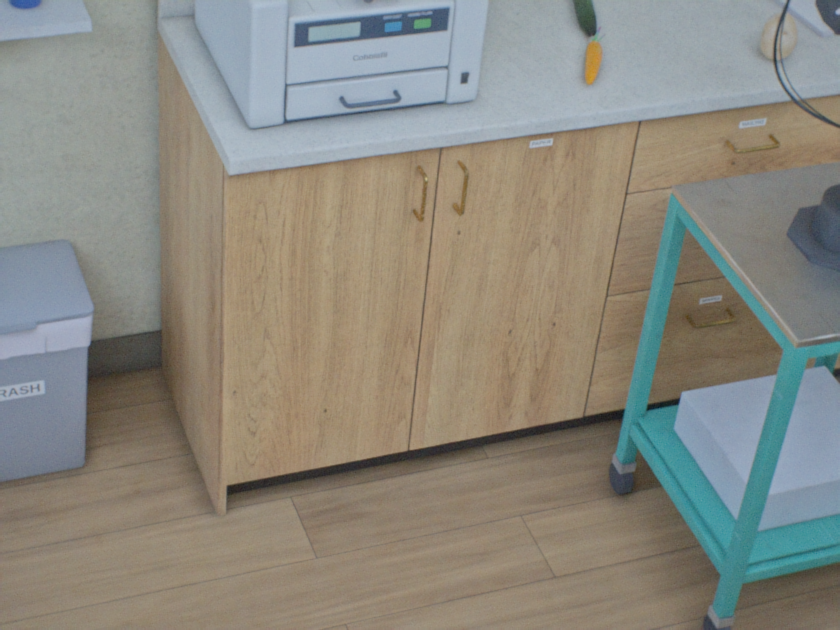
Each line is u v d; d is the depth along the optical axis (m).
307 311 3.258
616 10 3.480
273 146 2.993
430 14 2.997
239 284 3.160
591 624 3.398
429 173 3.155
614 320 3.568
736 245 3.089
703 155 3.367
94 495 3.561
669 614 3.436
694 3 3.530
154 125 3.499
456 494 3.650
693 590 3.491
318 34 2.942
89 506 3.535
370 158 3.086
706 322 3.671
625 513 3.648
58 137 3.438
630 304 3.555
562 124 3.158
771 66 3.354
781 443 3.043
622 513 3.647
